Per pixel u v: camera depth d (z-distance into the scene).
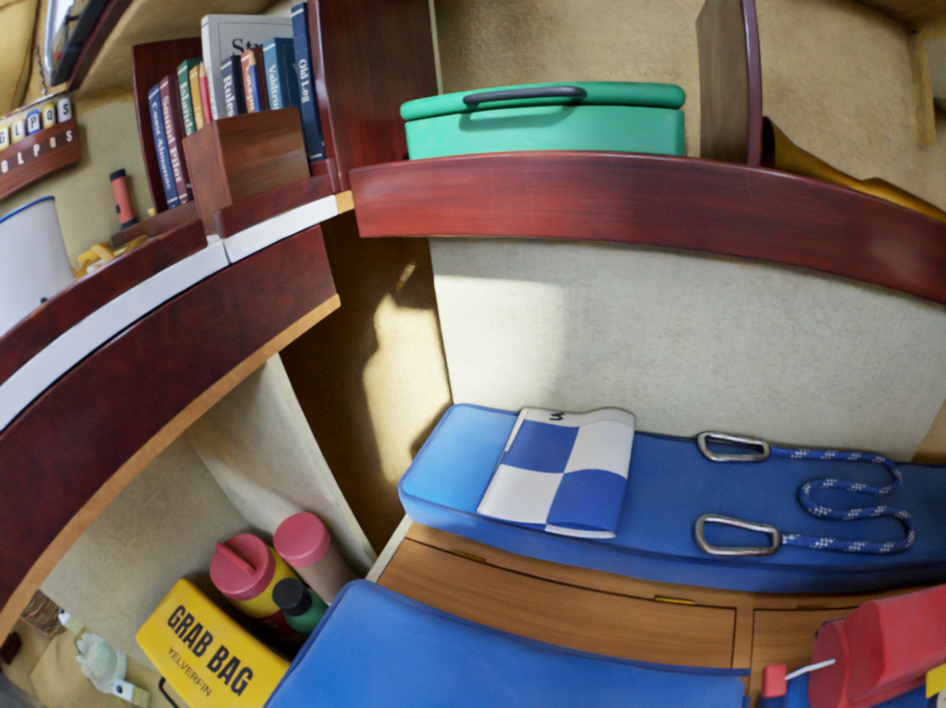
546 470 0.423
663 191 0.243
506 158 0.272
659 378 0.431
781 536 0.290
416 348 0.751
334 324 0.835
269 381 0.295
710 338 0.381
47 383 0.115
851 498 0.303
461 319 0.492
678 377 0.420
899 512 0.250
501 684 0.239
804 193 0.197
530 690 0.232
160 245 0.179
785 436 0.398
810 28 0.279
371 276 0.777
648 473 0.405
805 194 0.197
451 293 0.476
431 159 0.294
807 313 0.318
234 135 0.220
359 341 0.810
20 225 0.092
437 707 0.223
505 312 0.463
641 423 0.474
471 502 0.403
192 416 0.217
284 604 0.458
